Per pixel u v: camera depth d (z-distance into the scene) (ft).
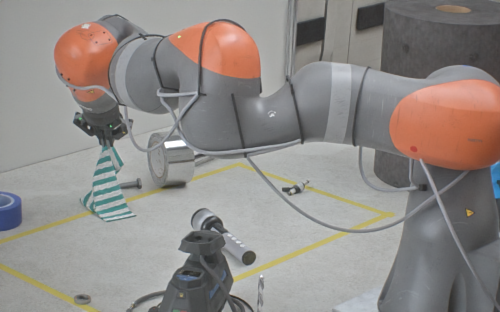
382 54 10.107
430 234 7.594
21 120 10.114
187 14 11.198
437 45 9.626
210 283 7.521
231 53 7.325
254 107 7.409
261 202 9.719
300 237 9.113
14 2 9.787
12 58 9.903
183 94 7.380
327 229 9.271
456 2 10.261
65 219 9.241
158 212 9.447
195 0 11.230
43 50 10.113
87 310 7.881
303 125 7.393
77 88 8.368
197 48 7.391
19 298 7.992
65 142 10.509
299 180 10.197
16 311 7.818
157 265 8.564
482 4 10.241
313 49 13.436
